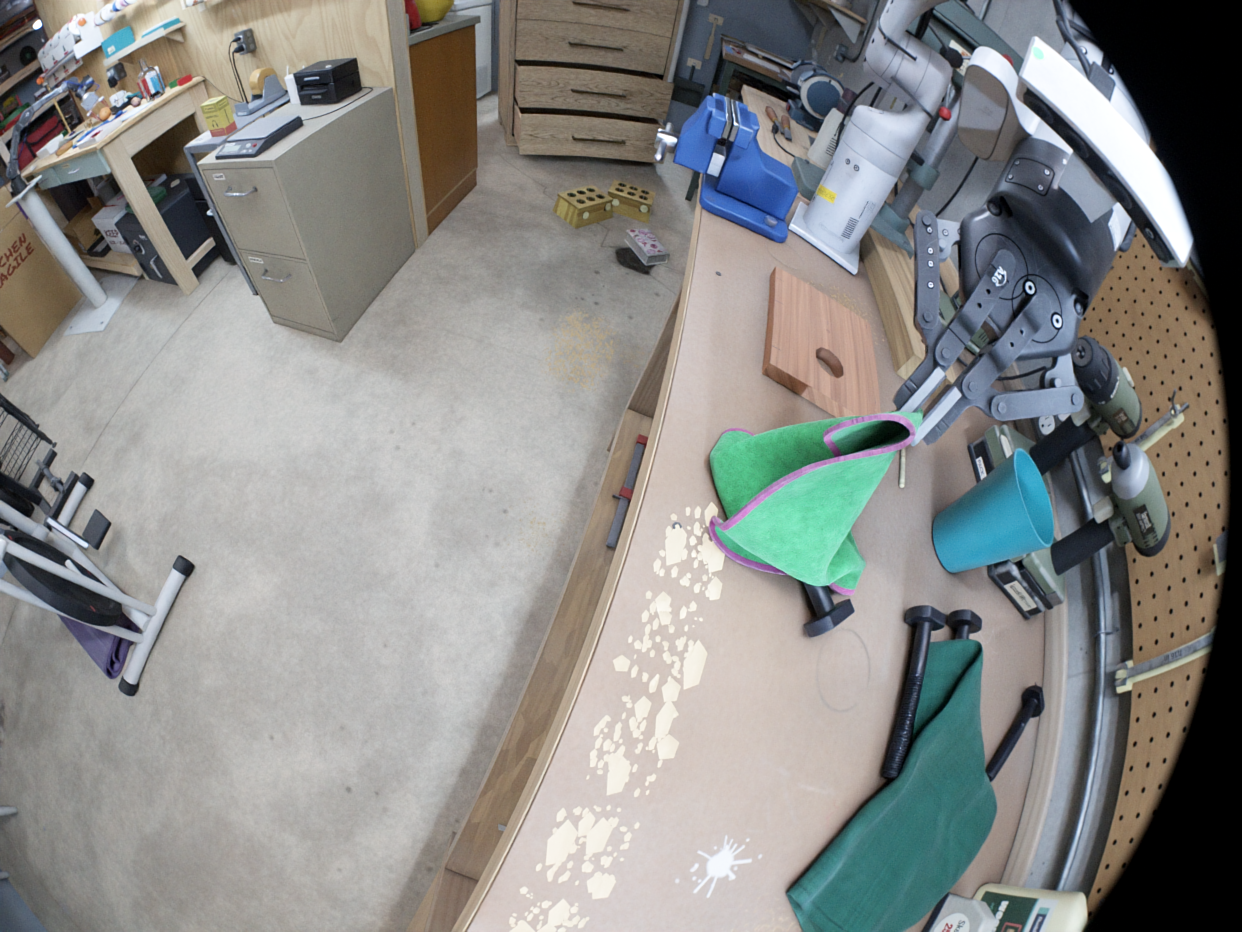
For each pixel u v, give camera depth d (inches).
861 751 7.98
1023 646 8.12
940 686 7.75
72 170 39.88
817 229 16.81
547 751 9.36
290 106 41.28
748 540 9.31
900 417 5.05
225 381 57.31
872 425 5.99
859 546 10.60
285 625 43.28
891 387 13.40
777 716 8.77
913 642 9.13
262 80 39.04
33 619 40.74
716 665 9.46
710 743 8.64
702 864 7.26
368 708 39.93
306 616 43.78
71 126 66.57
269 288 53.93
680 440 12.12
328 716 39.40
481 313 61.63
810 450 8.98
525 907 7.07
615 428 49.60
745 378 13.18
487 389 55.82
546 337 59.64
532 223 71.88
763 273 15.79
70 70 33.91
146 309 66.17
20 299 54.40
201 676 40.27
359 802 35.66
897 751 7.27
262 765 36.63
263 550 46.79
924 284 4.78
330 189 42.87
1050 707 5.94
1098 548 4.54
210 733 37.58
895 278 14.74
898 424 5.75
